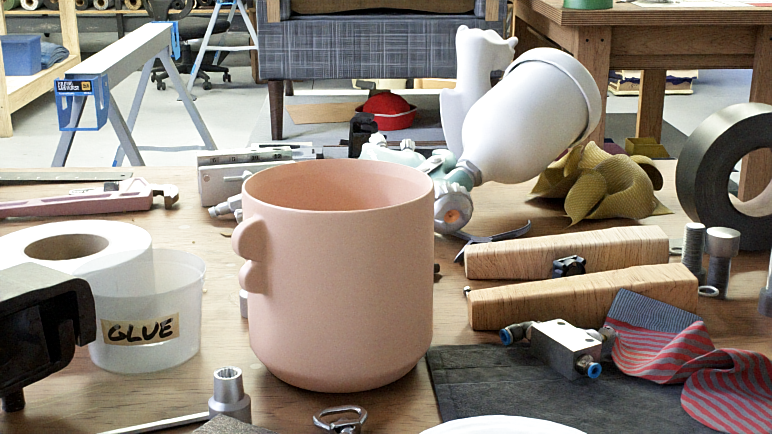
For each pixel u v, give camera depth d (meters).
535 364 0.769
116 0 6.941
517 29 3.450
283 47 2.776
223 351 0.802
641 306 0.830
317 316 0.692
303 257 0.680
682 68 2.591
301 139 2.824
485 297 0.834
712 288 0.861
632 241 0.931
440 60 2.806
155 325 0.745
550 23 2.818
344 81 6.246
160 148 3.532
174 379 0.755
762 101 2.551
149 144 4.625
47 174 1.304
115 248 0.886
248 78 6.358
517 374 0.753
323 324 0.694
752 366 0.724
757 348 0.805
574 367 0.739
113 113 2.533
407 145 1.151
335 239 0.672
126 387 0.742
